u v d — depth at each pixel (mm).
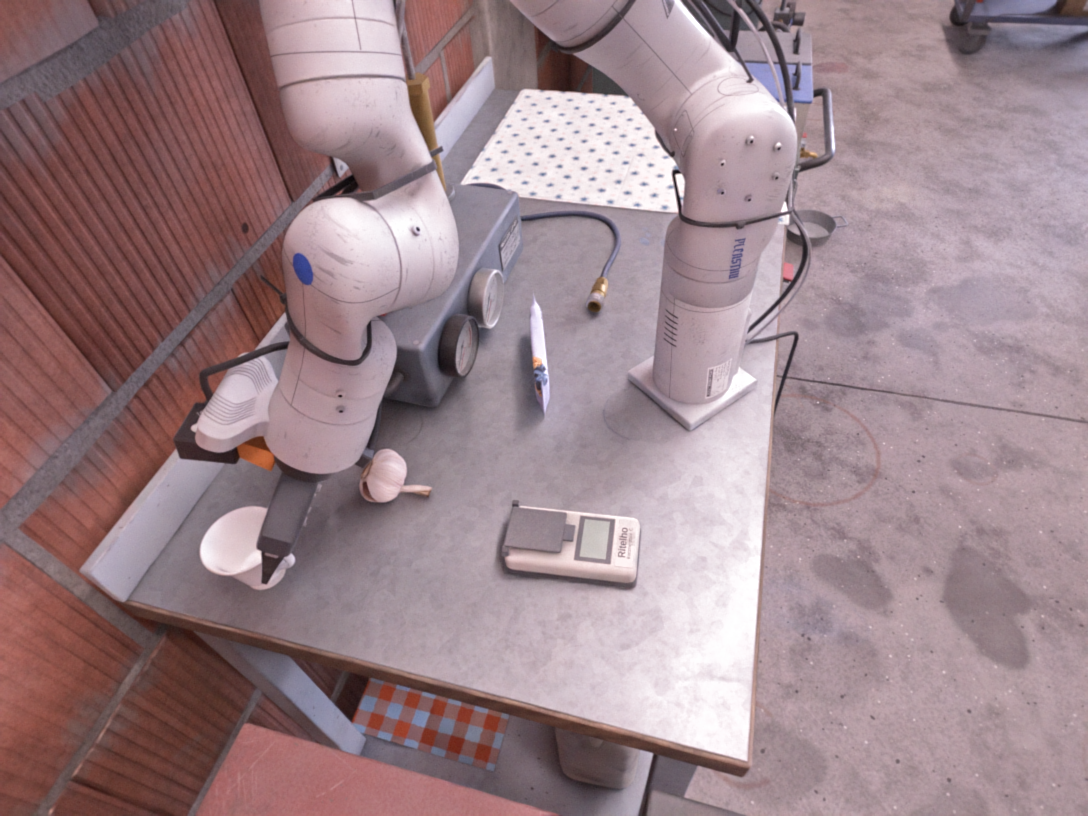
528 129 1216
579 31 456
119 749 709
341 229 354
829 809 1253
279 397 458
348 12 337
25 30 502
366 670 594
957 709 1358
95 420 614
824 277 2276
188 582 645
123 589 629
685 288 634
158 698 752
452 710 1176
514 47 1457
